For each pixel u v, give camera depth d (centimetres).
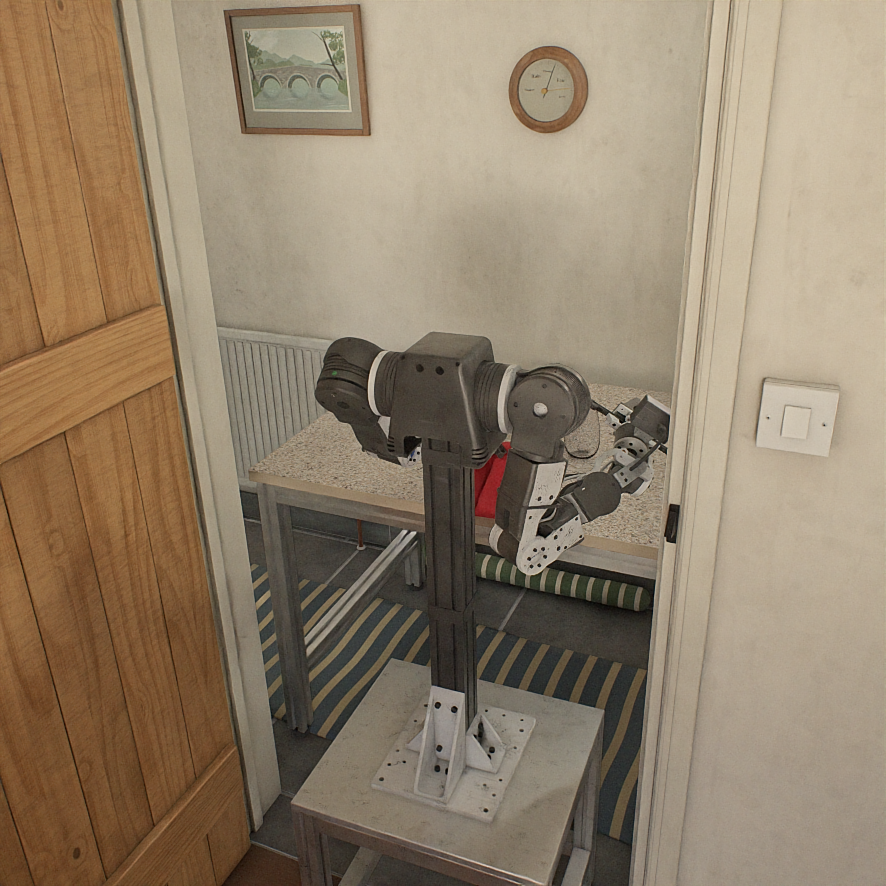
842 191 99.1
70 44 120.2
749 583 123.0
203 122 275.0
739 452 116.1
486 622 270.4
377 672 249.6
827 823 133.6
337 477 192.0
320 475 193.0
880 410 106.7
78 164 124.5
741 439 115.2
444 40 234.8
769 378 110.2
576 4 218.2
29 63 114.8
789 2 94.0
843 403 108.2
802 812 134.7
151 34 137.5
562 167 235.5
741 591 124.0
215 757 178.2
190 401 157.5
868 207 98.6
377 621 270.7
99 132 127.1
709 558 122.6
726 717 133.4
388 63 243.5
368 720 166.3
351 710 235.5
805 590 120.0
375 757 157.8
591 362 254.2
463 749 151.3
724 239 105.1
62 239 123.9
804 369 108.5
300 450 204.9
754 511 118.5
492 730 156.0
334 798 149.6
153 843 160.0
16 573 125.1
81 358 127.4
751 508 118.5
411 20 236.2
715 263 106.4
